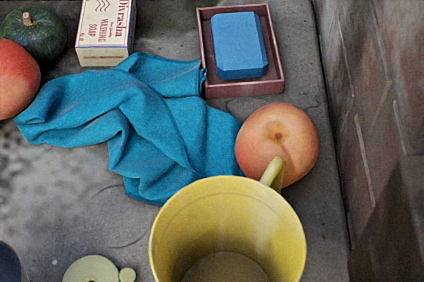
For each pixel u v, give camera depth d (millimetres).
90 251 512
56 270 501
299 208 537
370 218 284
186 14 683
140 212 534
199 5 692
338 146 591
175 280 472
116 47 610
